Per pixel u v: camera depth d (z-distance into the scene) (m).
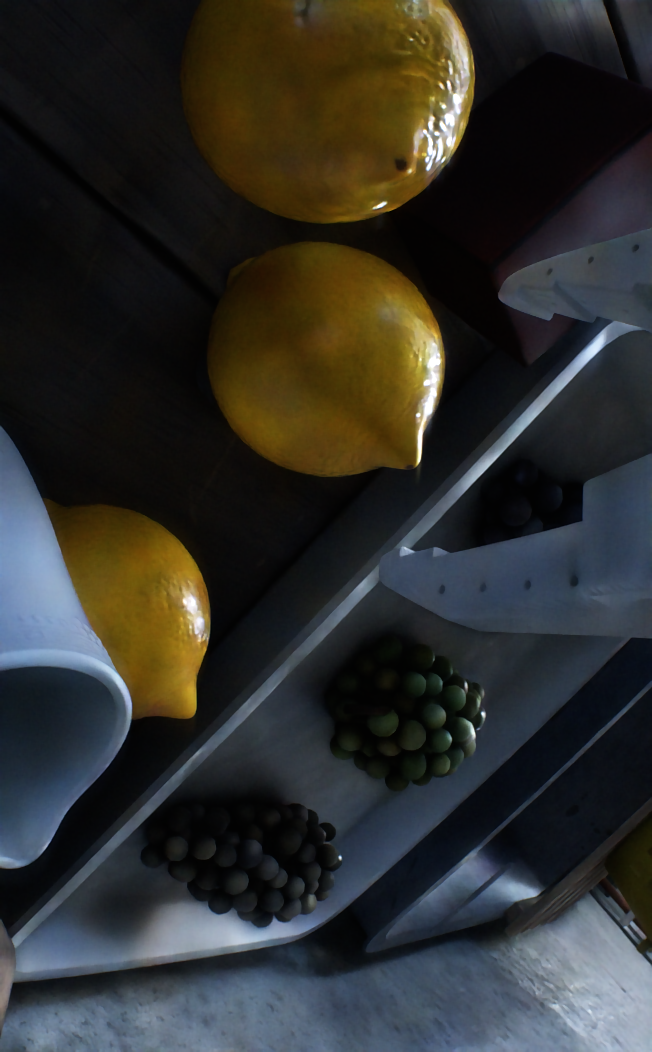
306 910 0.455
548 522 0.410
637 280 0.141
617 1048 0.966
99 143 0.191
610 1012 1.061
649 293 0.141
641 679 0.601
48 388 0.228
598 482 0.120
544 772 0.612
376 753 0.425
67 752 0.183
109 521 0.230
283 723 0.427
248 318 0.203
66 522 0.231
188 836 0.410
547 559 0.138
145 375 0.245
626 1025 1.061
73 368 0.229
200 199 0.217
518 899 0.986
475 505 0.396
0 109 0.269
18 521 0.171
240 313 0.206
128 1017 0.455
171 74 0.189
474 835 0.620
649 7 0.258
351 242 0.257
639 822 0.902
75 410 0.239
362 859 0.587
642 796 1.106
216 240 0.229
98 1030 0.429
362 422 0.205
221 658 0.342
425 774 0.436
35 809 0.184
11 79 0.169
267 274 0.206
